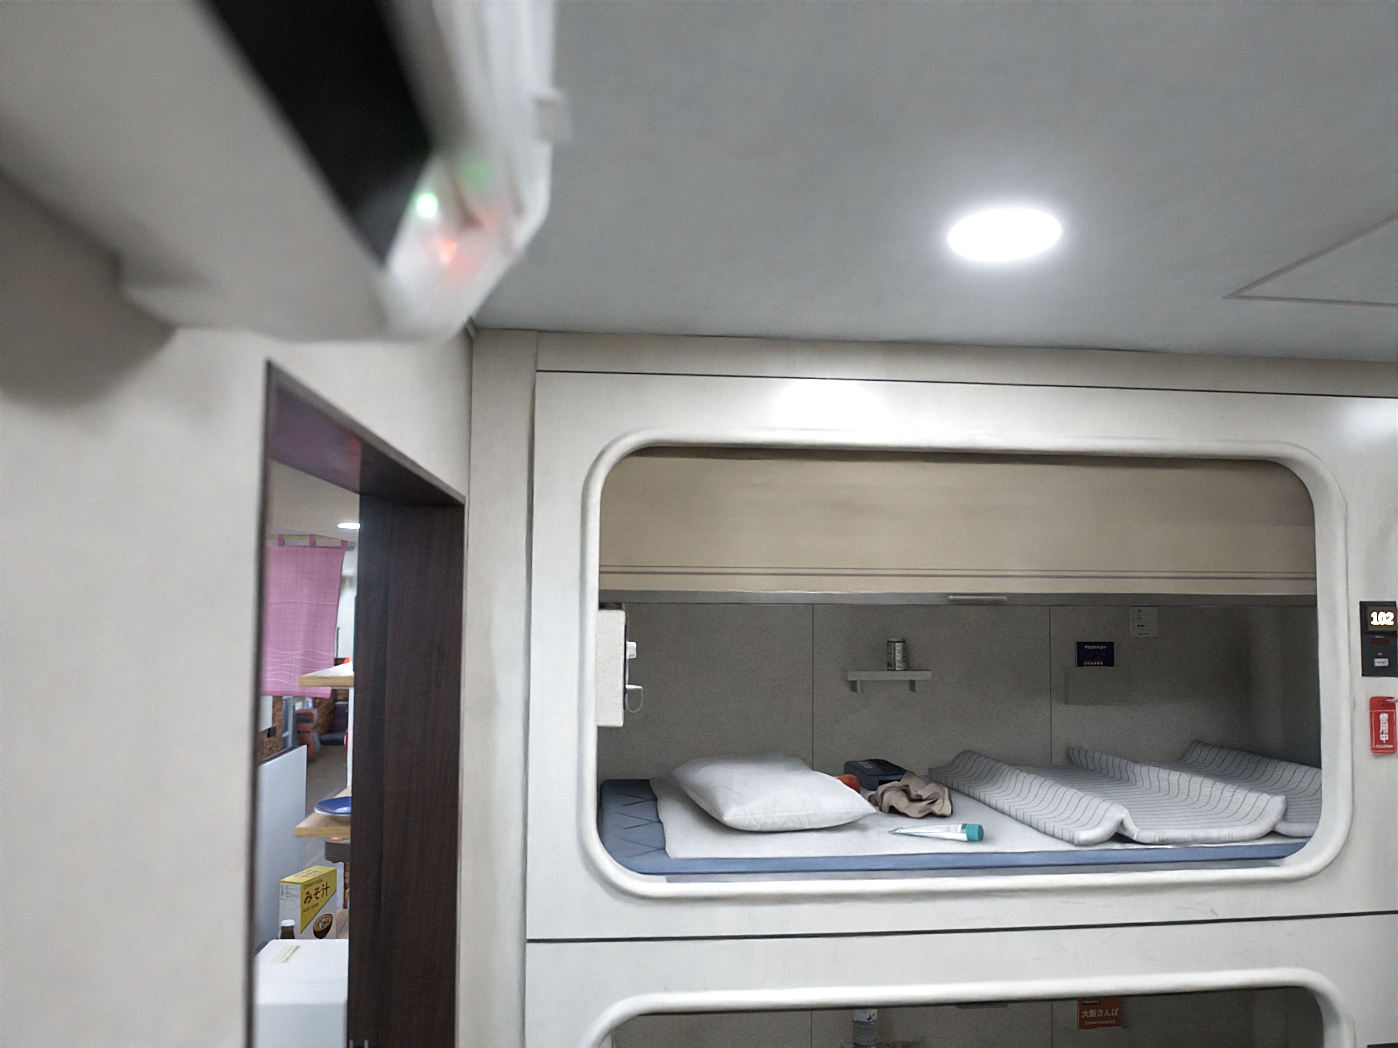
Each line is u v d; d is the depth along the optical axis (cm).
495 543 183.0
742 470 192.1
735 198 124.0
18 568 41.9
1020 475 196.9
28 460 42.5
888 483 194.4
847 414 189.2
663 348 189.1
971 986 182.9
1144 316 173.5
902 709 284.2
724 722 279.6
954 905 184.3
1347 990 189.7
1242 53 88.3
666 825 216.1
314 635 391.5
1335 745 193.5
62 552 45.4
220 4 26.6
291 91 32.4
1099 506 197.7
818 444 187.7
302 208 40.0
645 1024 271.8
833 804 208.2
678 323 182.0
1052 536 196.4
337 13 33.5
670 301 168.3
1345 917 190.7
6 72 28.5
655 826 217.0
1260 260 143.3
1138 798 232.1
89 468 47.8
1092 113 100.4
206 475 62.2
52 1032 44.3
